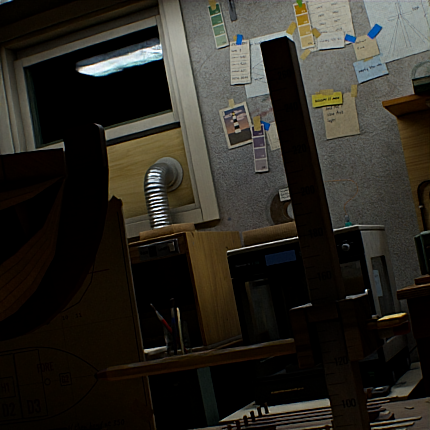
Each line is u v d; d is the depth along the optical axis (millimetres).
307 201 396
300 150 397
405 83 2709
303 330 387
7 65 3195
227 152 2906
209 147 2927
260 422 827
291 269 2324
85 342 1047
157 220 2863
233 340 2620
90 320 1046
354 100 2762
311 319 386
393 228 2725
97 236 538
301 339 388
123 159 3082
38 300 550
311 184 395
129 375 458
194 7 2943
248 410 2340
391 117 2725
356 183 2763
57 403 1055
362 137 2756
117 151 3090
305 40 2811
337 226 2784
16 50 3260
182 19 2946
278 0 2844
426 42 2684
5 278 538
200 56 2936
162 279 2804
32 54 3249
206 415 2275
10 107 3186
